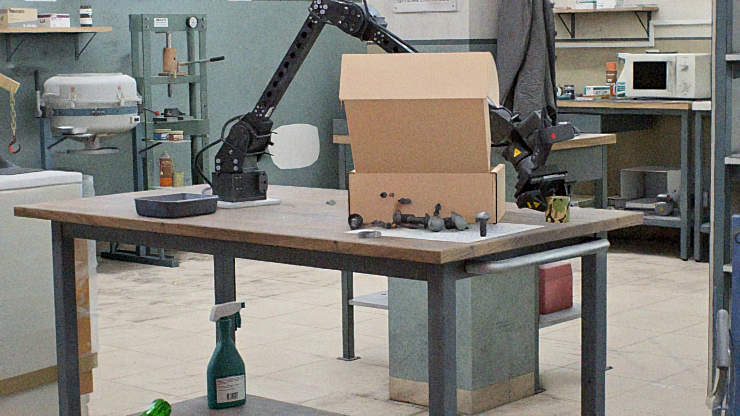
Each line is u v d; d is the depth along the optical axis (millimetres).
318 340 6035
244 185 3334
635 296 6941
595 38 9007
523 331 4966
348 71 2845
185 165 9060
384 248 2661
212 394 3710
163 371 5503
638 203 8468
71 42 8344
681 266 7830
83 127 7536
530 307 4988
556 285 5296
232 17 9278
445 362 2687
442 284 2669
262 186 3351
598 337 3082
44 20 7997
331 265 2858
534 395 5034
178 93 8979
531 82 4627
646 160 8850
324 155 10009
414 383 4928
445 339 2683
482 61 2804
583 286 3083
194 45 8636
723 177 4501
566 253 2847
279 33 9605
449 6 4664
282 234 2836
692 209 8342
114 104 7769
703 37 8513
